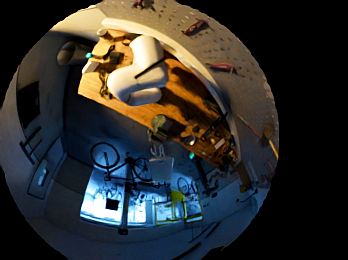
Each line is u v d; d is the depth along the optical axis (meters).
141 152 2.379
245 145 0.429
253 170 0.312
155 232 2.058
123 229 1.093
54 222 0.695
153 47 0.122
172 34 0.167
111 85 0.193
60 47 0.337
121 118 1.743
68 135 2.077
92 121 1.789
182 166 2.861
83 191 2.204
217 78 0.265
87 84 0.544
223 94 0.364
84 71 0.378
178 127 0.790
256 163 0.221
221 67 0.152
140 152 2.381
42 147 1.055
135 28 0.186
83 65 0.999
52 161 1.586
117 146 2.262
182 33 0.122
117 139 2.106
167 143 2.144
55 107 1.160
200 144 0.927
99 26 0.196
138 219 6.910
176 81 0.529
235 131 0.545
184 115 0.706
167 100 0.635
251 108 0.135
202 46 0.135
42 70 0.354
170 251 0.616
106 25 0.158
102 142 2.050
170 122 0.645
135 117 0.744
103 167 1.639
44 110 0.851
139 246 1.142
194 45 0.163
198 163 2.112
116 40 0.329
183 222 2.763
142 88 0.207
